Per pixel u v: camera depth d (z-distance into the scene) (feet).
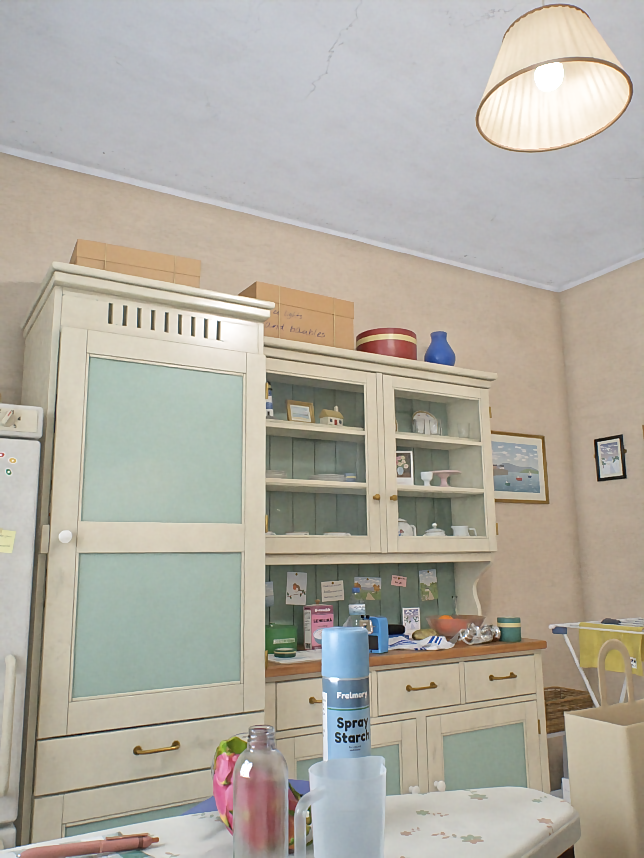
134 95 7.205
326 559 8.282
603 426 11.493
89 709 5.764
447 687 8.012
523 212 9.760
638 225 10.190
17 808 5.266
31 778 5.535
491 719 8.264
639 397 10.966
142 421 6.415
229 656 6.456
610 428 11.374
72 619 5.825
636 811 3.053
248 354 7.048
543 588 11.146
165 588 6.266
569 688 10.199
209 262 9.139
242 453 6.849
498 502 10.971
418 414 10.291
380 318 10.405
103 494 6.132
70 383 6.124
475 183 8.987
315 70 6.873
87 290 6.413
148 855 2.381
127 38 6.420
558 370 12.186
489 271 11.716
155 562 6.260
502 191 9.193
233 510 6.716
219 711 6.300
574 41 4.833
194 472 6.583
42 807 5.476
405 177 8.824
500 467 11.101
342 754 2.602
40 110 7.424
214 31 6.349
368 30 6.362
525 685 8.597
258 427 6.967
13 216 7.987
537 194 9.281
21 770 5.670
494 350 11.484
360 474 9.636
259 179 8.824
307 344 8.448
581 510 11.728
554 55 4.791
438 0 6.031
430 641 8.348
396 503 8.852
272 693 6.958
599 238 10.591
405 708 7.686
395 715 7.622
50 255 8.123
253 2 6.026
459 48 6.602
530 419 11.636
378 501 8.710
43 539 5.802
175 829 2.622
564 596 11.348
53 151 8.165
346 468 9.538
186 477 6.536
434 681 7.937
